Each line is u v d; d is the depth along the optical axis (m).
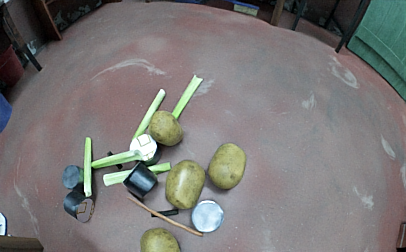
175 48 0.574
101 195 0.310
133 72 0.506
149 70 0.509
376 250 0.178
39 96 0.471
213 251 0.262
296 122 0.415
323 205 0.296
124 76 0.498
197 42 0.597
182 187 0.268
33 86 0.509
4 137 0.363
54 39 0.748
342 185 0.316
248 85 0.479
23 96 0.480
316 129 0.404
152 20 0.726
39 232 0.229
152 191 0.323
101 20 0.805
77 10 0.883
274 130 0.401
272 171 0.346
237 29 0.672
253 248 0.262
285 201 0.310
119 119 0.412
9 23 0.248
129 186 0.271
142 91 0.462
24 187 0.284
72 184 0.272
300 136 0.392
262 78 0.498
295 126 0.408
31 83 0.524
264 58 0.557
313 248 0.244
